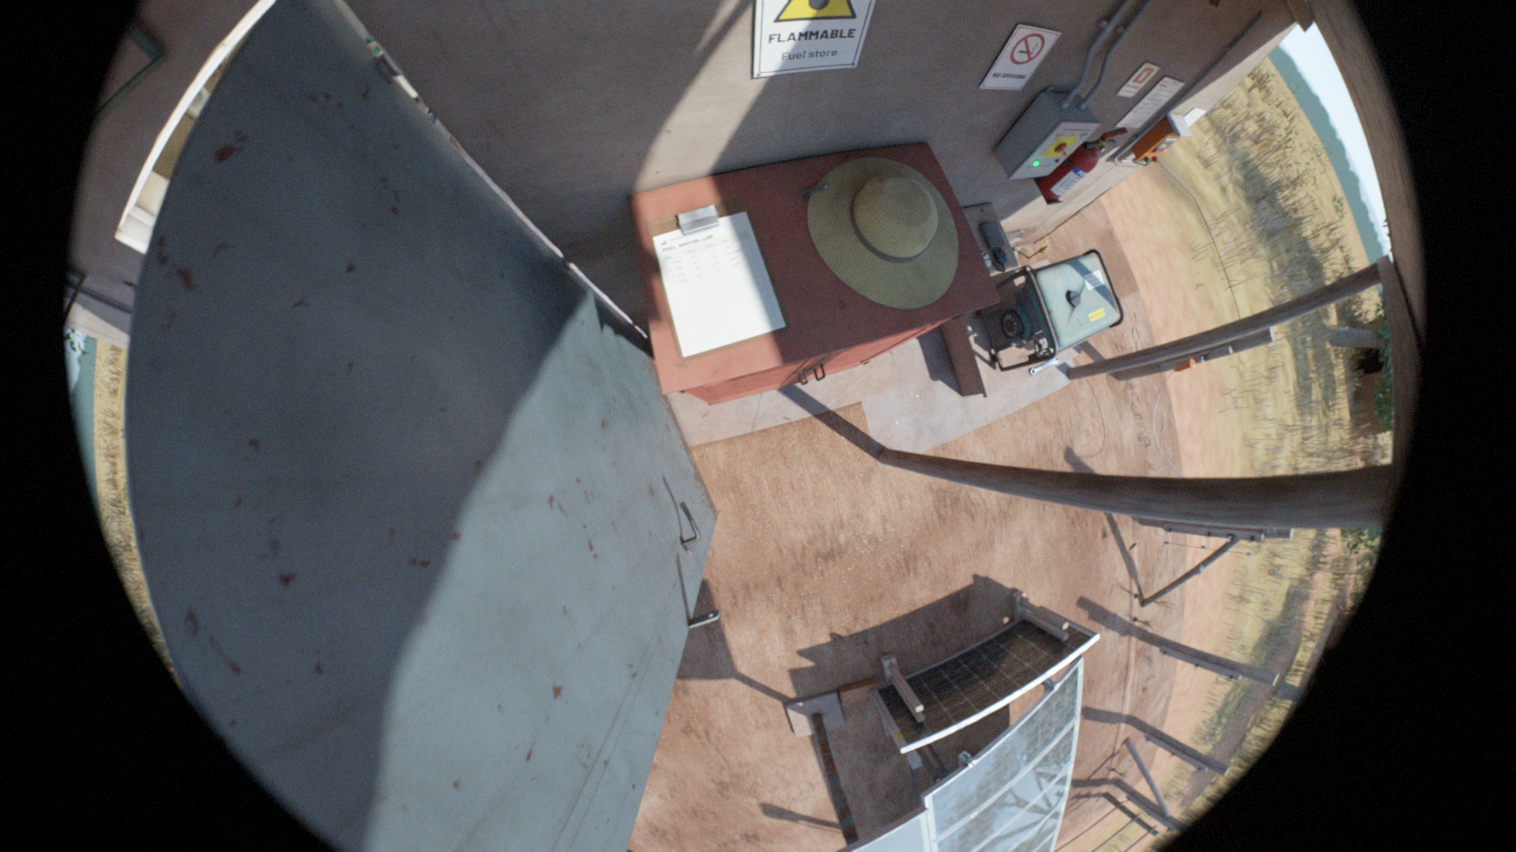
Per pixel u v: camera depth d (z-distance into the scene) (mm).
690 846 1018
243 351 119
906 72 671
